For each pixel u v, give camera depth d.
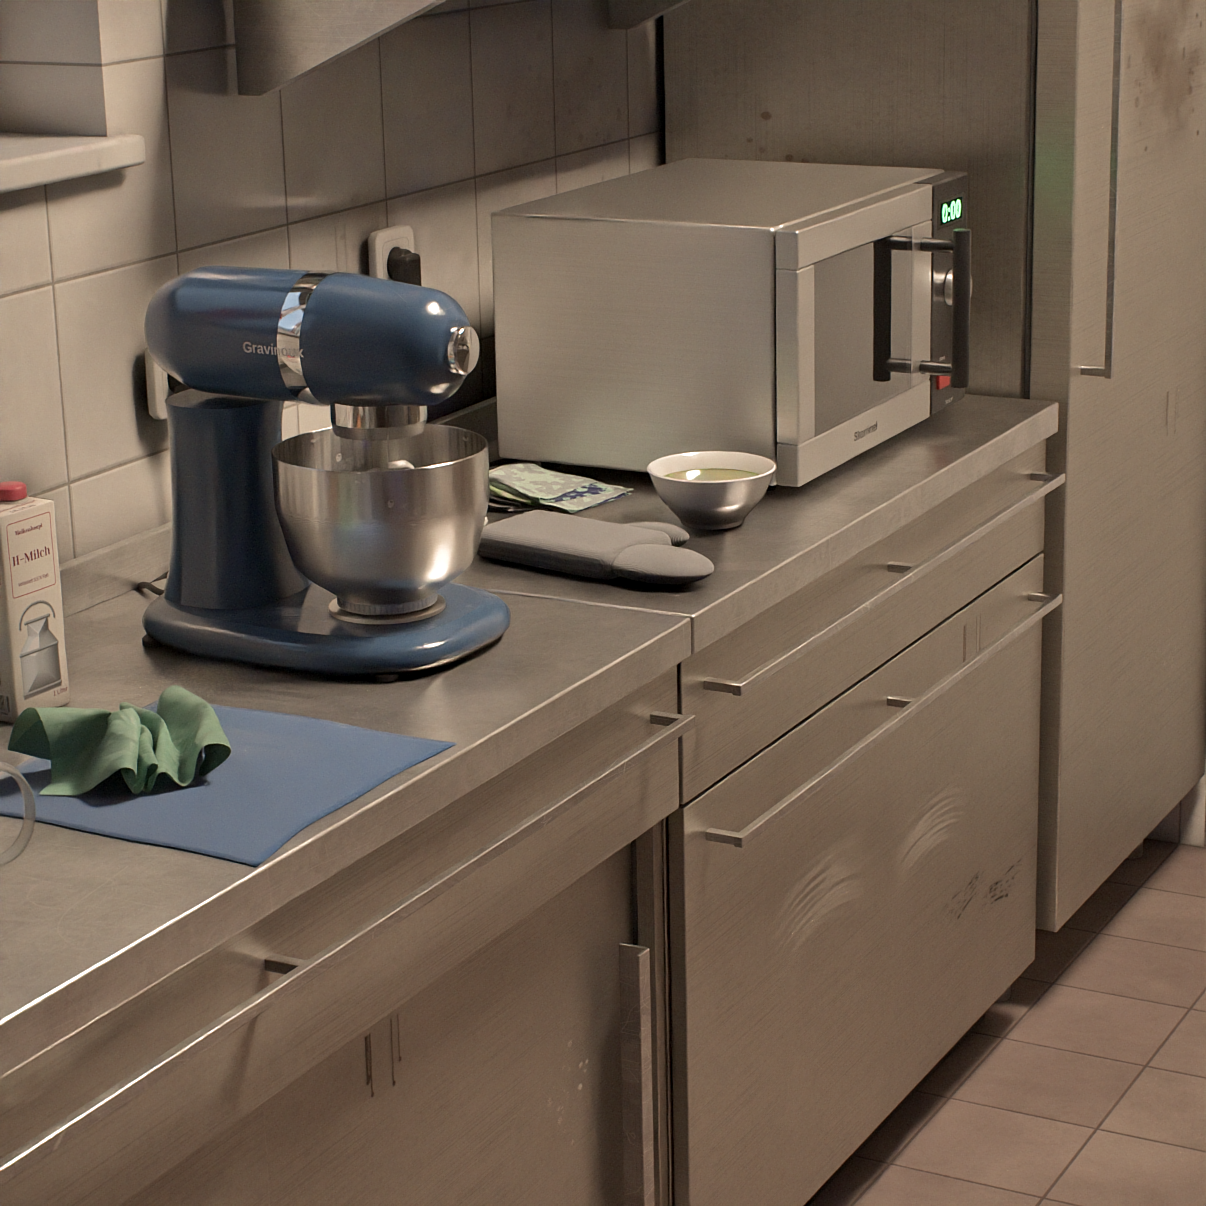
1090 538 3.728
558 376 3.207
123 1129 1.984
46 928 1.975
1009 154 3.537
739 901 2.892
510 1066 2.584
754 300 3.061
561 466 3.288
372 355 2.474
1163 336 3.916
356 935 2.155
